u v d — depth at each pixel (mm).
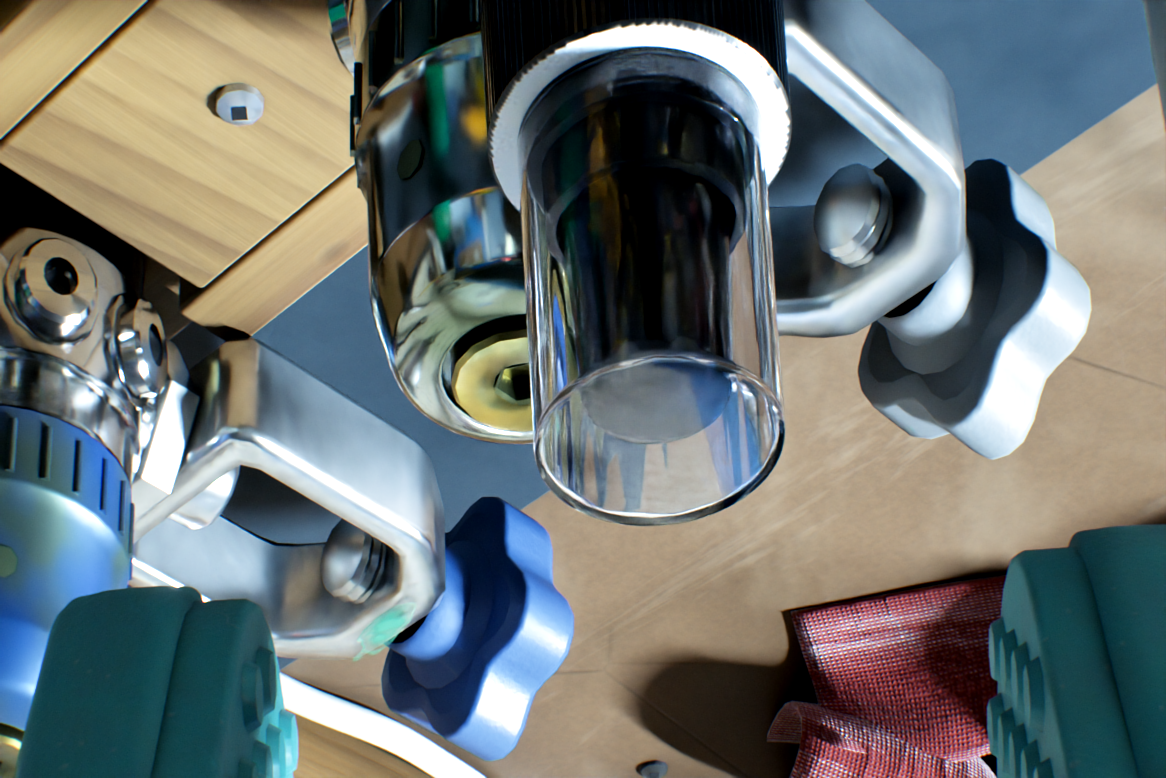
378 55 343
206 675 131
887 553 565
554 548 555
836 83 382
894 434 532
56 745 127
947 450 537
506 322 328
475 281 323
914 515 554
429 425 514
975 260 427
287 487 527
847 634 585
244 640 135
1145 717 123
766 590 573
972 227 432
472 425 343
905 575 572
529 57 224
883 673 590
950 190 402
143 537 470
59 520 403
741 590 572
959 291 424
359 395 506
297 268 439
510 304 325
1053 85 451
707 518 550
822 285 423
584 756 623
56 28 393
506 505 502
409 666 502
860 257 416
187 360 494
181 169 419
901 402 437
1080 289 428
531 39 225
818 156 461
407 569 471
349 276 478
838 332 426
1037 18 438
